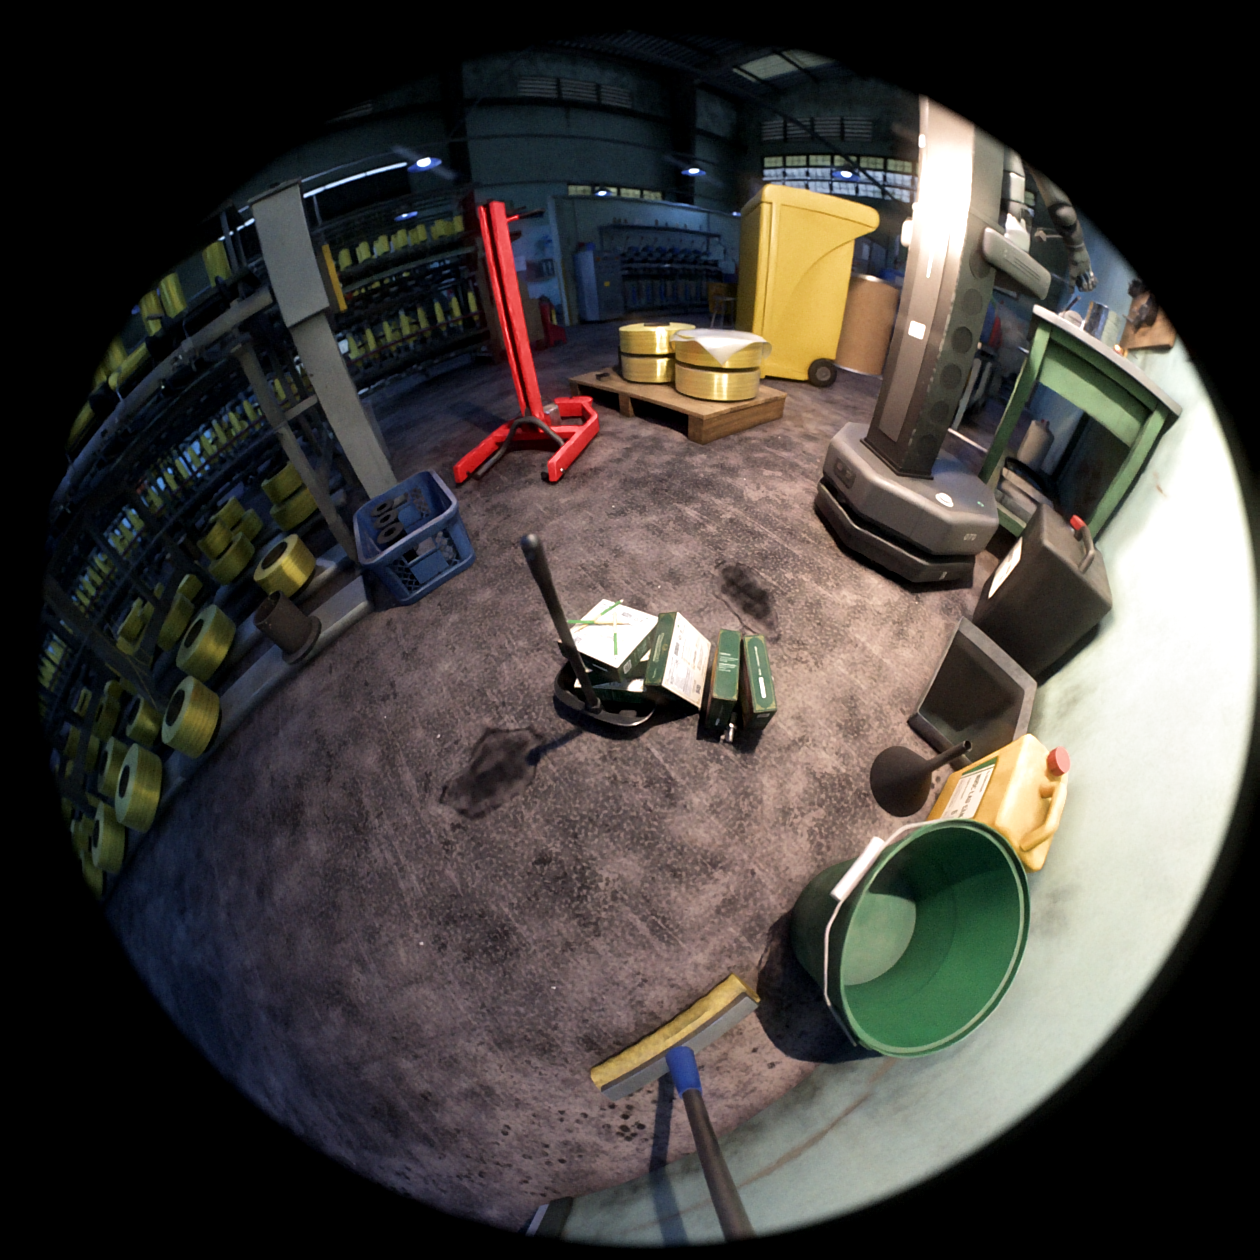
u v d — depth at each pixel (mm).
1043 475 979
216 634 667
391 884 461
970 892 281
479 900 461
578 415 1473
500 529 1008
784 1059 279
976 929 242
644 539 933
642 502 1036
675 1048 272
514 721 654
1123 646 288
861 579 823
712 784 571
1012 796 294
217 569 887
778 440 1288
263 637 839
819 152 3080
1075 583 397
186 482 1224
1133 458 275
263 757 588
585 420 1480
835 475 813
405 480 917
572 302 4080
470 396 2071
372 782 576
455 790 575
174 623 768
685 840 520
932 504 614
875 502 702
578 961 408
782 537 920
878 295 1632
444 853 506
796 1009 334
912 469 665
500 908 456
